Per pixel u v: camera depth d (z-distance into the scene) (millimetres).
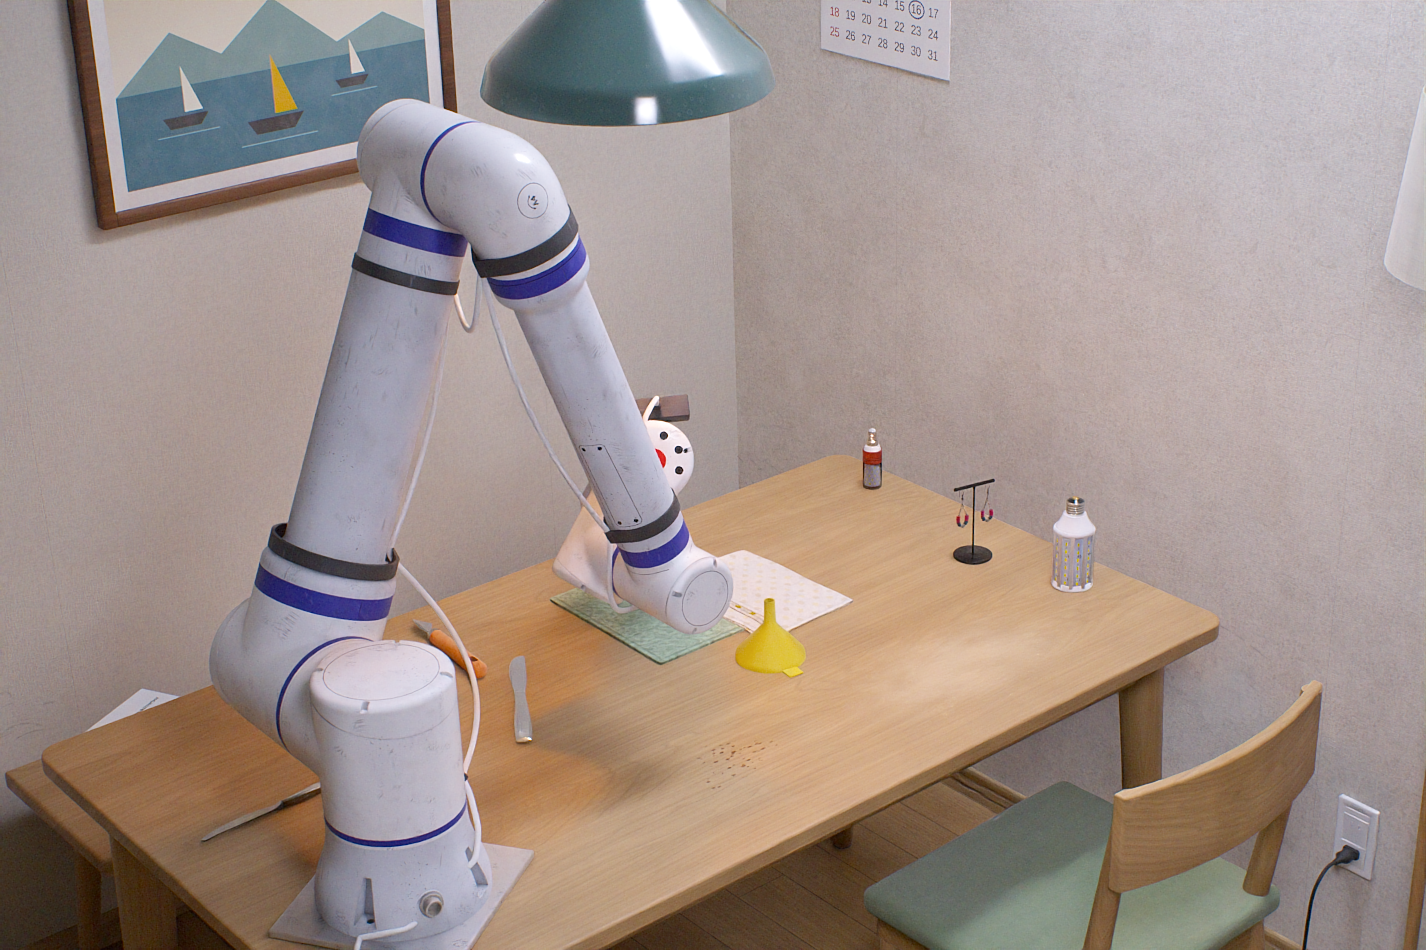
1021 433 3695
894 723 2918
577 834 2698
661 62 2544
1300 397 3229
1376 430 3142
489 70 2632
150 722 2958
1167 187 3305
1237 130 3176
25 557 3400
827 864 3883
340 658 2491
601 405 2559
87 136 3244
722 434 4270
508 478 3965
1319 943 3512
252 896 2594
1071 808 3208
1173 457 3452
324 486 2538
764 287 4102
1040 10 3394
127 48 3234
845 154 3827
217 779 2827
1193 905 2987
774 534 3433
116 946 3707
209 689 3035
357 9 3459
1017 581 3274
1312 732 2858
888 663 3062
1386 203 3020
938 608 3203
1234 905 2987
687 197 4032
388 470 2548
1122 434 3520
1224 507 3401
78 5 3159
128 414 3439
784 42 3863
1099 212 3422
